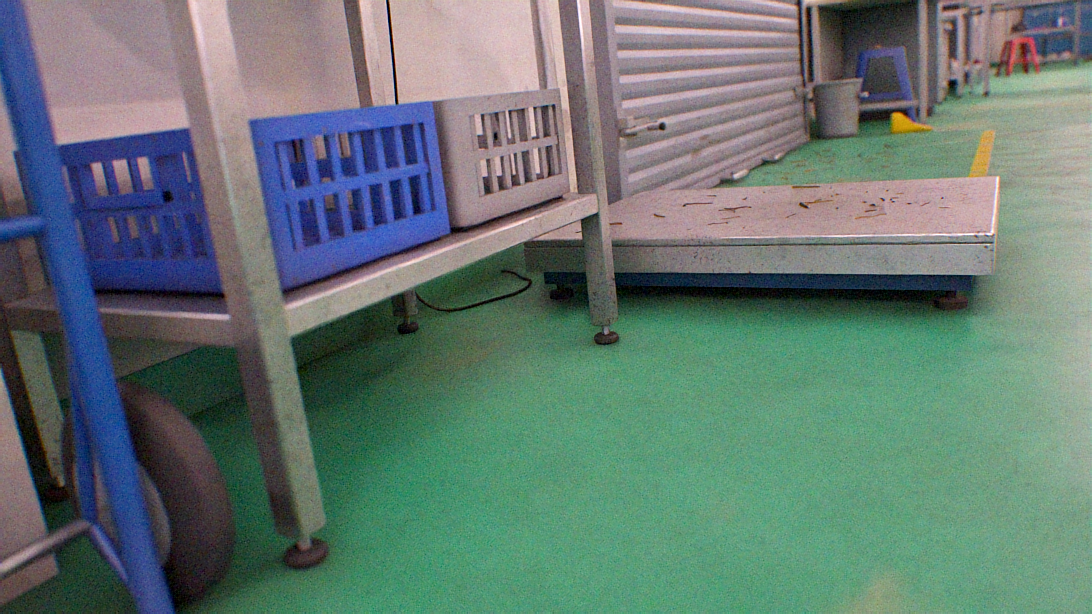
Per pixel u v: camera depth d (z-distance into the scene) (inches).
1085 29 560.90
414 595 26.73
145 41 43.86
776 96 150.27
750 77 135.96
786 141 157.17
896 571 24.98
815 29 181.52
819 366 42.88
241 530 32.44
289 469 27.97
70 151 32.35
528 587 26.45
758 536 27.81
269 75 51.33
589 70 47.00
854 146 152.13
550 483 33.42
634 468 33.87
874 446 33.27
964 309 49.41
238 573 29.27
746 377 42.55
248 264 26.25
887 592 24.04
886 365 41.90
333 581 28.08
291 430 28.01
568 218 45.37
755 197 69.00
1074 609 22.30
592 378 45.10
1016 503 27.86
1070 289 50.85
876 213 55.61
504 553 28.62
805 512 28.95
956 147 132.42
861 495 29.63
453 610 25.68
